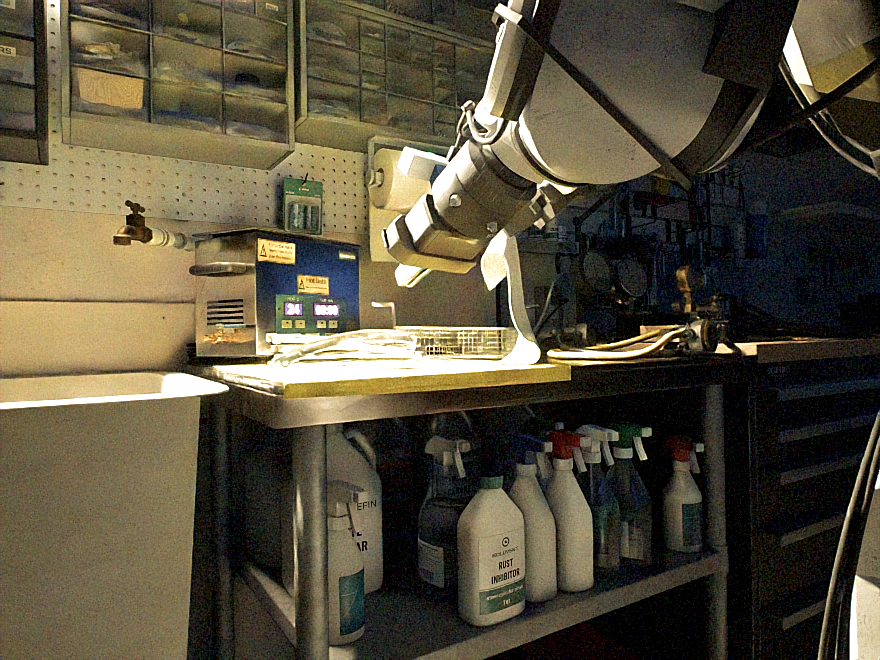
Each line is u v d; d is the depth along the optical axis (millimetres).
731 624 1244
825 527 1296
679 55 279
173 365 1184
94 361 1113
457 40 1357
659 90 285
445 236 641
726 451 1250
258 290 1018
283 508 995
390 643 818
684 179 317
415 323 1496
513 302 848
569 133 311
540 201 866
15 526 596
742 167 2232
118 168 1152
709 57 268
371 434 1212
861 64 357
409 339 860
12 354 1047
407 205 1301
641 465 1436
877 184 2851
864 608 386
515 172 571
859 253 2746
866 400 1475
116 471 642
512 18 268
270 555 1082
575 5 276
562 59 274
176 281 1204
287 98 1152
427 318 1515
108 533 640
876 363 1506
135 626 658
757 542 1221
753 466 1213
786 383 1288
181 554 696
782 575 1265
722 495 1153
